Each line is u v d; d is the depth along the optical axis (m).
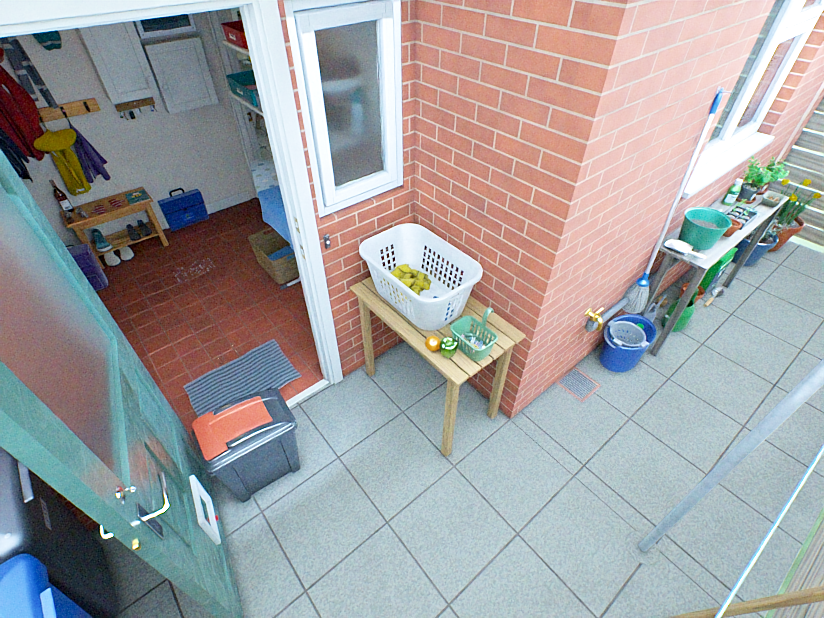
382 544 2.079
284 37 1.505
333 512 2.189
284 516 2.177
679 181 2.240
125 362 1.569
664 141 1.842
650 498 2.228
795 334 3.042
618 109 1.453
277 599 1.922
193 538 1.583
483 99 1.696
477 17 1.558
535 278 1.901
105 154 3.472
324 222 2.039
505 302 2.132
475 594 1.929
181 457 1.846
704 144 2.182
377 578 1.977
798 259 3.656
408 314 2.182
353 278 2.368
